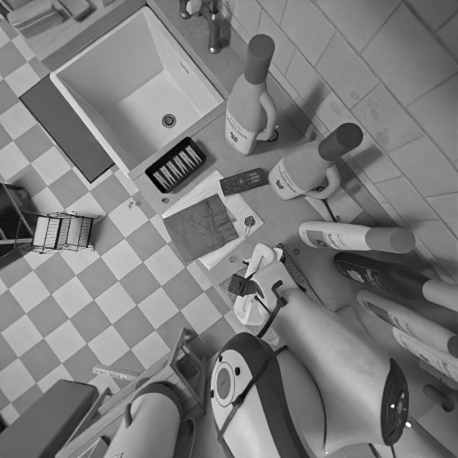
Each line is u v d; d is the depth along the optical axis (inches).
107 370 52.43
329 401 6.44
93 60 24.20
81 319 54.59
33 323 54.53
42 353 54.14
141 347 54.22
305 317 8.09
